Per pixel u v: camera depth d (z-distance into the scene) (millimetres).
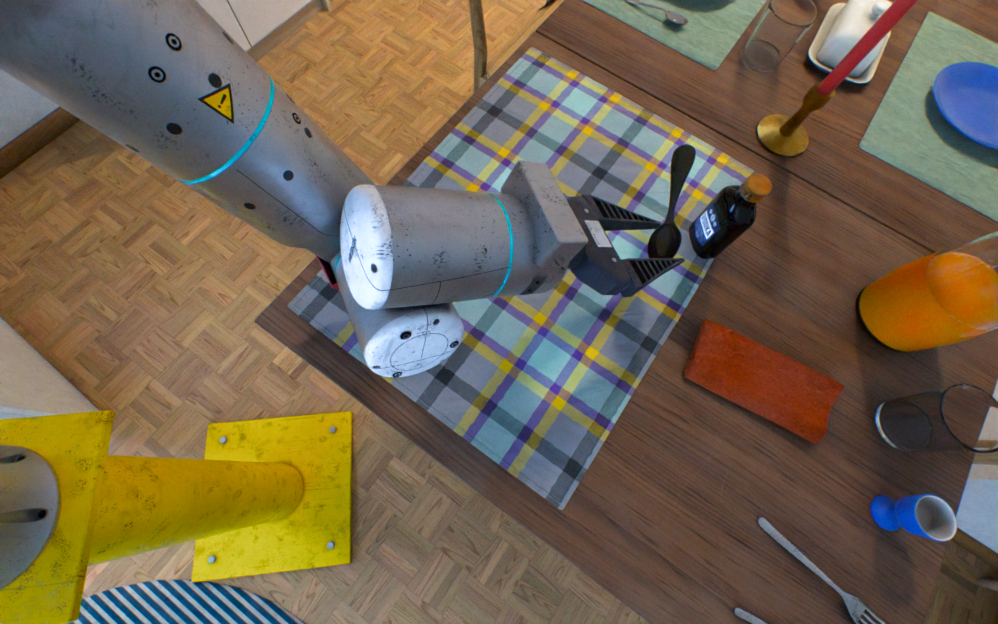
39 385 1133
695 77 771
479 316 606
